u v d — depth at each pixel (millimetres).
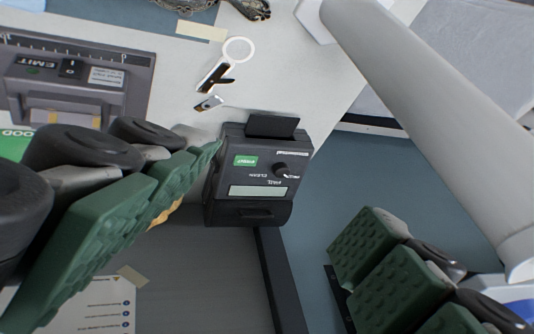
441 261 82
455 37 720
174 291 539
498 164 189
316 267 695
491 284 375
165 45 404
